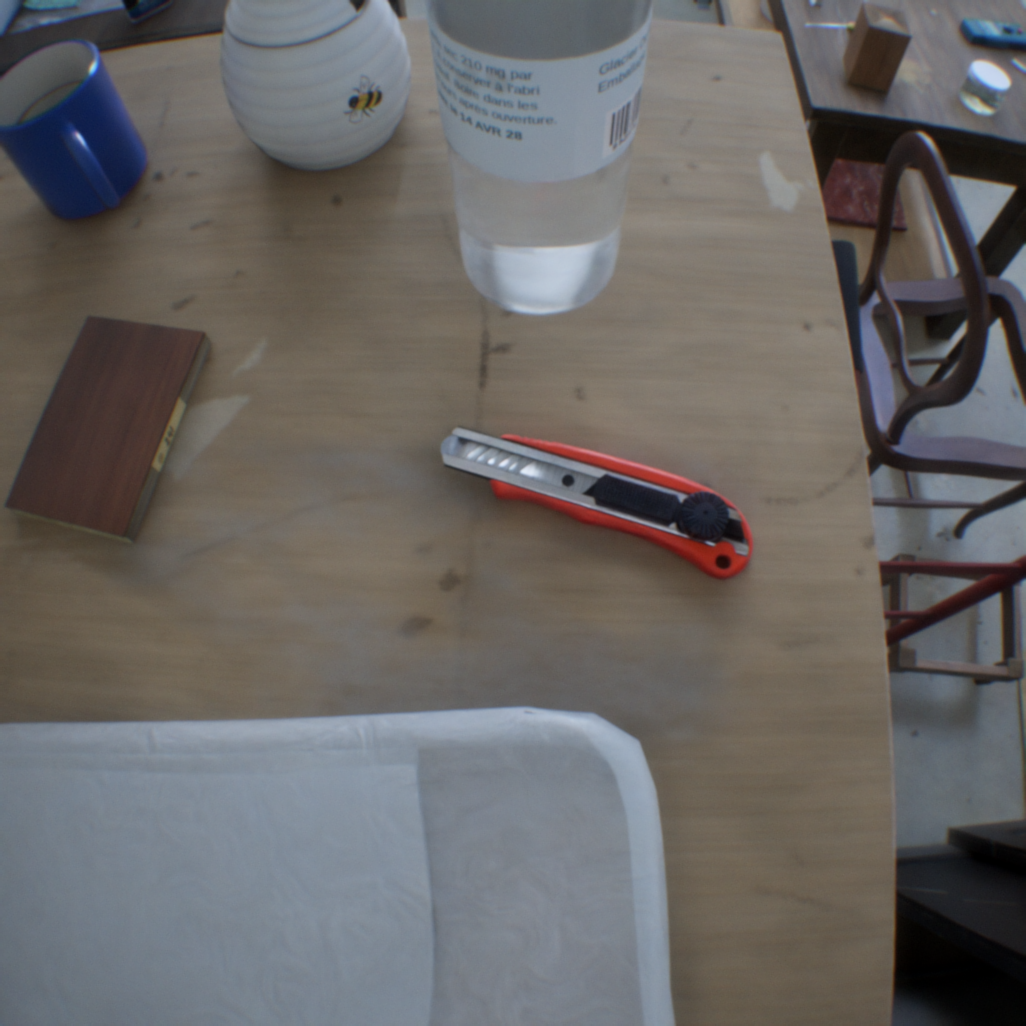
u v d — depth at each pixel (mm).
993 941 848
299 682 359
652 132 468
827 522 380
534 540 380
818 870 326
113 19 993
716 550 363
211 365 416
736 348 413
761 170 457
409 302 426
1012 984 1187
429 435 399
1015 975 779
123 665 362
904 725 1600
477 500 387
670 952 316
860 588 369
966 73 1266
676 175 455
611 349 414
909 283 1434
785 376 407
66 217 450
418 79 488
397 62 411
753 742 346
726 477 389
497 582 373
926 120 1213
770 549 376
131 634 367
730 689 354
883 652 358
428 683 358
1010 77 1271
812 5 1322
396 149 466
